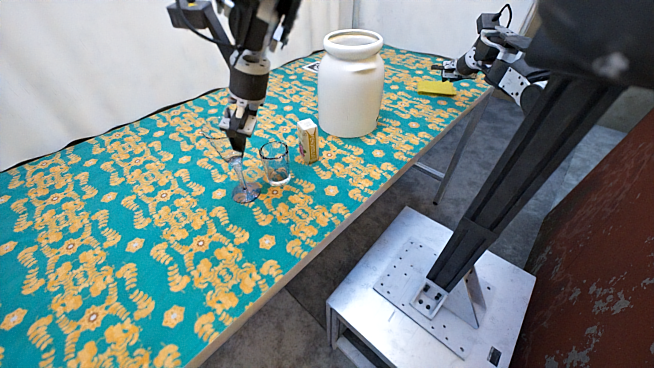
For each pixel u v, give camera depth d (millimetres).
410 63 1062
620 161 917
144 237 485
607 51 126
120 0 663
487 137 1954
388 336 613
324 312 1096
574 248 837
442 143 1922
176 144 704
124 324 375
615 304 517
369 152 645
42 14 579
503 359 572
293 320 1078
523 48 487
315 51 1281
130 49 730
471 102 808
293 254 447
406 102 824
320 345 1008
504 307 650
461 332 605
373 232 1377
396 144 665
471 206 431
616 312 501
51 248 475
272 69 1144
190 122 786
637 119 1851
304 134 557
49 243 484
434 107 794
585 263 718
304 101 856
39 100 650
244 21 302
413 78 955
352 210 513
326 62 601
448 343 590
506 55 525
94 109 725
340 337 906
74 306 397
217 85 954
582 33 131
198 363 358
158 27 739
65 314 389
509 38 518
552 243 1049
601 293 577
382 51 1181
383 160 620
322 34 1188
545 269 954
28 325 379
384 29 1225
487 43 547
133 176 614
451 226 1386
